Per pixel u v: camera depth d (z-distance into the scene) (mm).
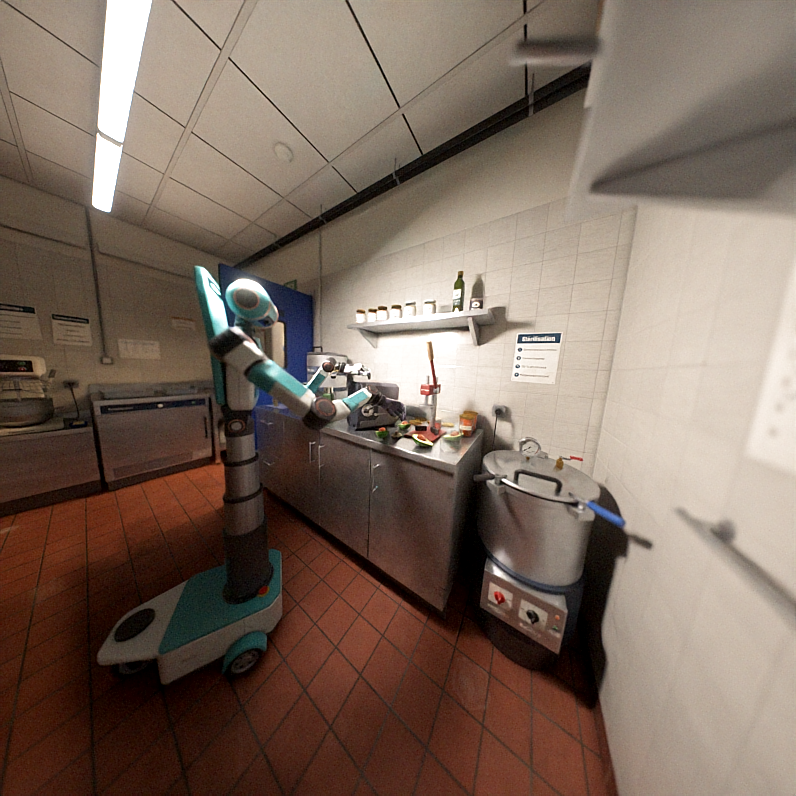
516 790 580
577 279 1035
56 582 1082
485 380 1322
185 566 1210
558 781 594
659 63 236
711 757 332
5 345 1670
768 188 294
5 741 617
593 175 379
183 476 2157
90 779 569
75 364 1949
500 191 1184
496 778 599
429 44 863
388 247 1634
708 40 216
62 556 1227
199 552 1304
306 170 1471
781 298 327
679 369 542
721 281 443
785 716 255
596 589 845
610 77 251
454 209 1334
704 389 457
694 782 351
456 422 1436
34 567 1152
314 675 800
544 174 1068
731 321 410
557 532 734
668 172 345
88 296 1968
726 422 397
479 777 600
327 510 1330
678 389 537
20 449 1493
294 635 920
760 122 282
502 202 1184
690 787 356
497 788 583
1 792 540
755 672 295
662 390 600
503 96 1017
